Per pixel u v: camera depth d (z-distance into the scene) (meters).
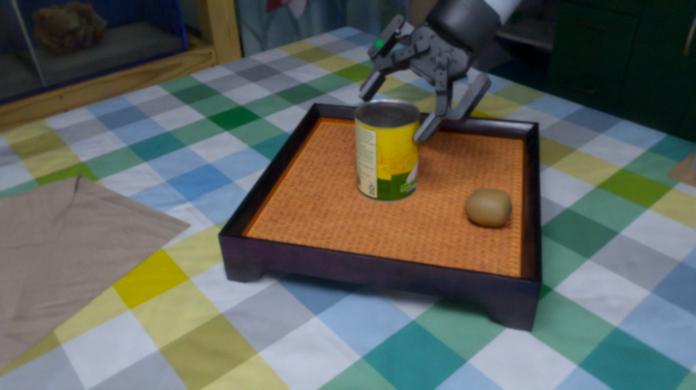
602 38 2.148
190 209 0.747
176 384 0.516
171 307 0.598
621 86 2.167
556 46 2.308
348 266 0.568
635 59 2.085
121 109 1.013
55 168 0.848
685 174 0.755
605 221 0.695
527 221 0.609
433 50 0.630
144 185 0.800
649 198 0.731
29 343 0.562
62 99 1.578
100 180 0.815
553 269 0.626
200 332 0.568
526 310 0.538
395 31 0.651
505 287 0.529
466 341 0.546
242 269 0.612
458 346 0.542
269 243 0.579
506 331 0.555
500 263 0.573
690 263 0.627
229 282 0.627
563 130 0.891
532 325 0.547
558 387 0.500
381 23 2.338
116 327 0.577
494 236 0.610
